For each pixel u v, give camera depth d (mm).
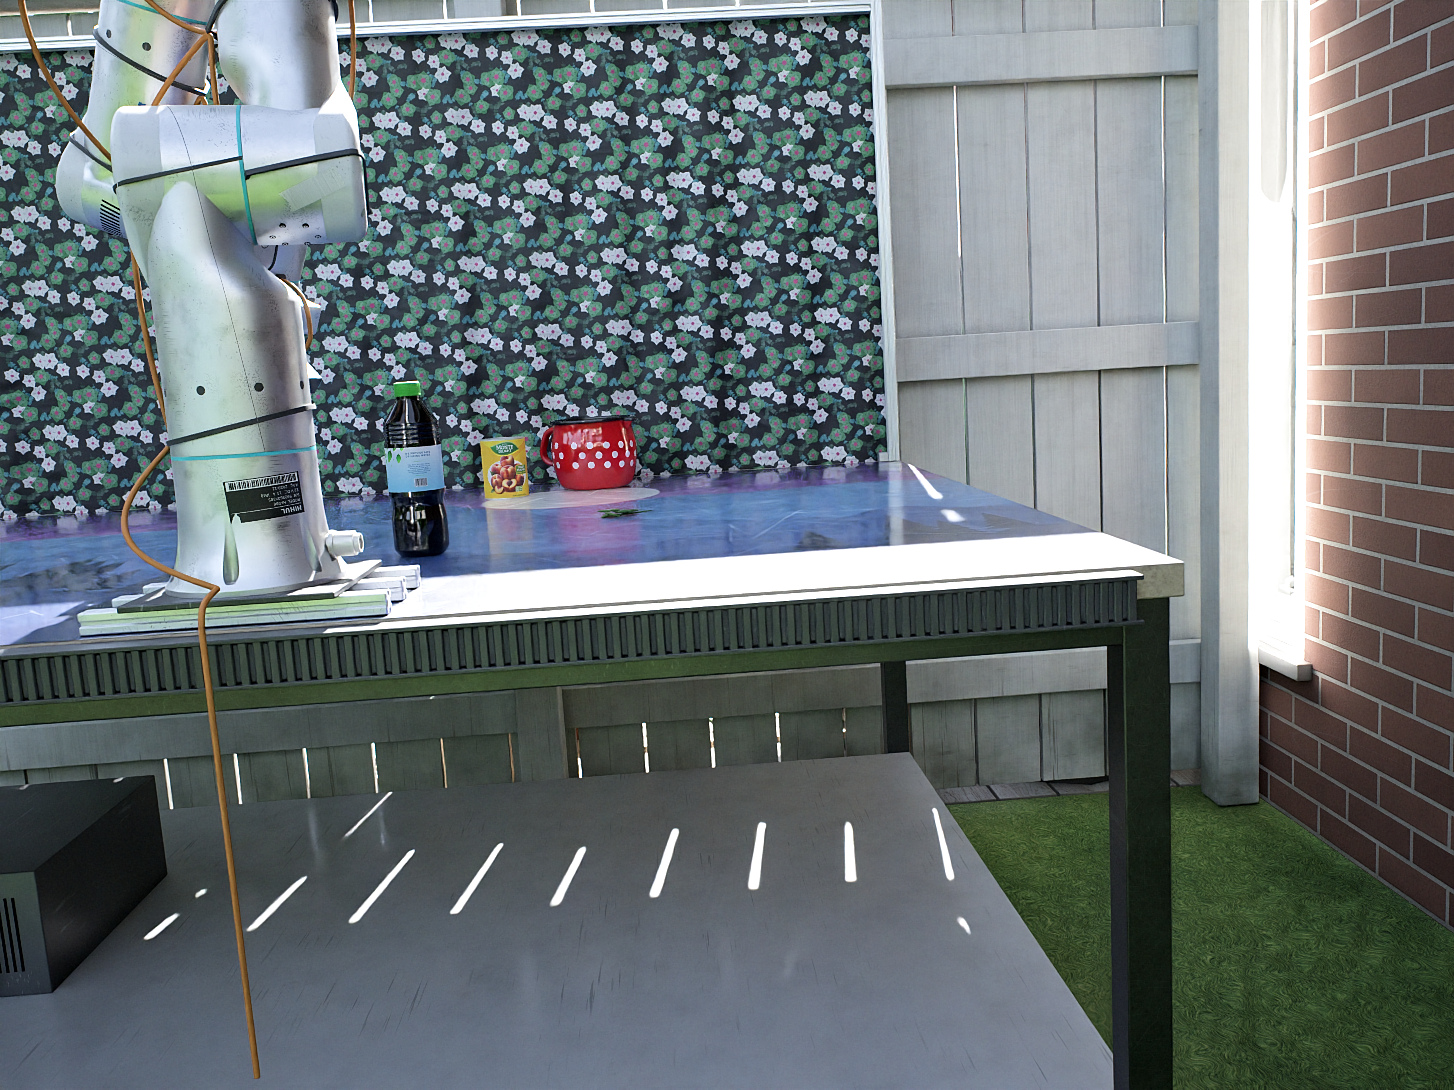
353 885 1898
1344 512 2259
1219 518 2526
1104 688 2658
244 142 1020
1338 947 1997
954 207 2533
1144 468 2636
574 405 2317
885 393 2327
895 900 1730
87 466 2263
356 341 2267
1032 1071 1299
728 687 2608
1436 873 2055
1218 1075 1669
